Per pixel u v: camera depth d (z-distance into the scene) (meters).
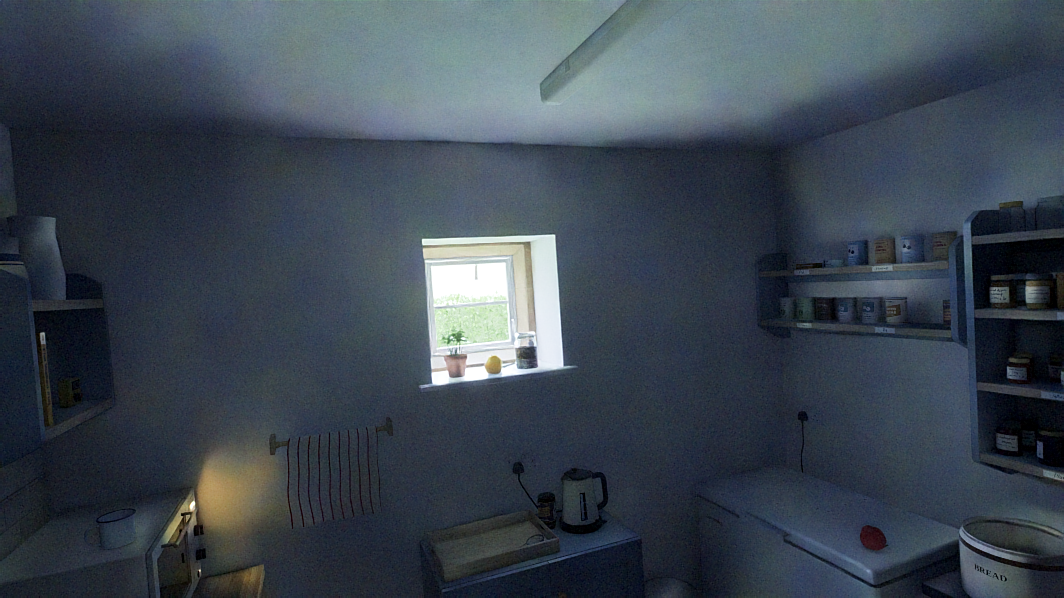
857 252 2.374
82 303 1.656
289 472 2.005
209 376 1.980
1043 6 1.378
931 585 1.822
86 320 1.801
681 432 2.738
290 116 1.839
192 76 1.464
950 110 2.112
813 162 2.699
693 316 2.757
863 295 2.505
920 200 2.241
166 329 1.930
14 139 1.771
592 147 2.539
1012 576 1.627
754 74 1.729
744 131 2.442
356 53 1.390
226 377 1.999
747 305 2.884
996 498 2.065
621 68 1.607
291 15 1.182
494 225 2.369
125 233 1.883
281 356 2.066
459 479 2.323
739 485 2.644
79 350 1.795
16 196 1.774
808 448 2.856
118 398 1.880
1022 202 1.831
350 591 2.165
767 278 2.843
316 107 1.768
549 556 2.062
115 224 1.872
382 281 2.199
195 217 1.959
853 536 2.081
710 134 2.456
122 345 1.883
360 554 2.178
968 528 1.855
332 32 1.270
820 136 2.634
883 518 2.210
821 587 2.051
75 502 1.839
